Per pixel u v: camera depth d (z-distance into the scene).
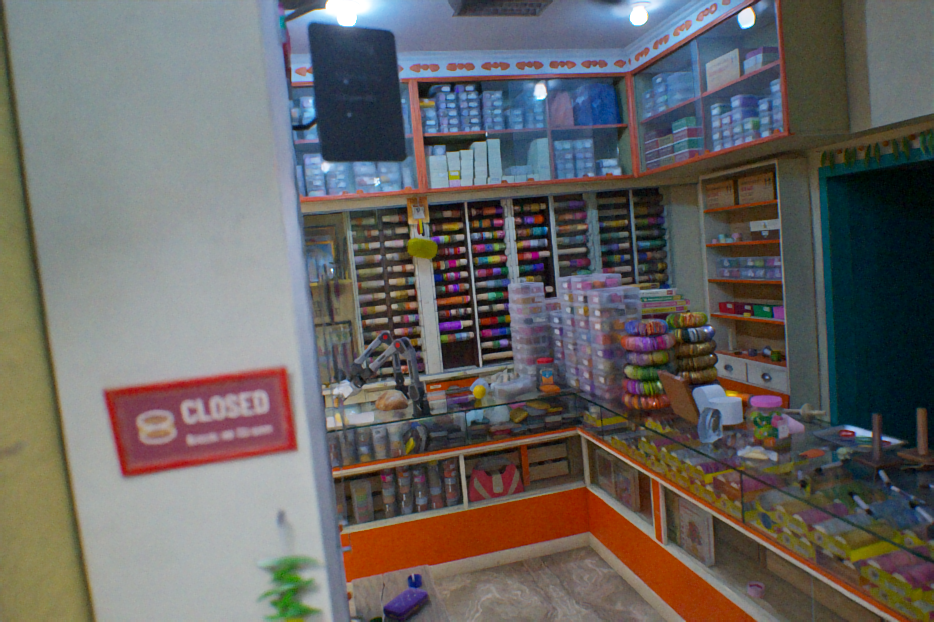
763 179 4.296
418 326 4.928
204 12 0.853
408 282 4.874
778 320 4.311
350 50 1.323
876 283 4.232
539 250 5.243
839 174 3.914
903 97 3.177
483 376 5.029
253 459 0.904
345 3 3.513
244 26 0.867
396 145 1.386
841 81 3.487
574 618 3.028
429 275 4.872
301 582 0.901
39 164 0.815
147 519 0.873
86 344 0.841
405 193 4.589
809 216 4.195
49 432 0.819
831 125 3.486
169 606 0.887
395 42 1.380
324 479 0.929
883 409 4.313
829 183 4.027
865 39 3.349
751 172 4.697
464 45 4.462
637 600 3.125
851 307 4.127
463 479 3.548
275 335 0.901
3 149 0.778
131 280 0.851
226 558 0.902
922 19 3.022
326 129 1.298
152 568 0.878
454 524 3.553
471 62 4.656
